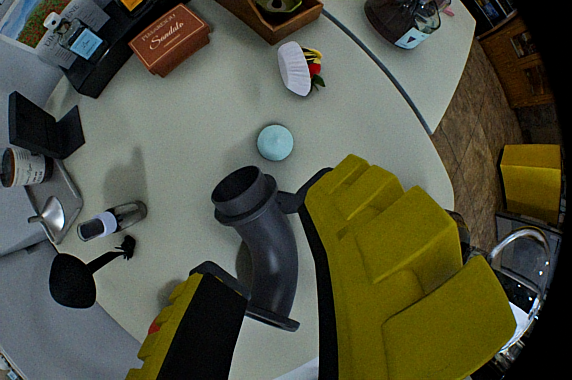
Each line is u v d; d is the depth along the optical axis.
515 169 0.523
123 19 0.191
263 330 0.255
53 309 0.449
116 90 0.245
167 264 0.257
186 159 0.244
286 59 0.184
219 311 0.056
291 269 0.196
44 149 0.196
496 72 0.642
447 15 0.170
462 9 0.149
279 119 0.232
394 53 0.207
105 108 0.248
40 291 0.453
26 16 0.083
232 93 0.233
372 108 0.220
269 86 0.229
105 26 0.194
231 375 0.270
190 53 0.227
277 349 0.257
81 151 0.257
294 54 0.179
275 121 0.232
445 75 0.196
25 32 0.099
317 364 0.299
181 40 0.194
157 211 0.252
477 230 0.872
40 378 0.191
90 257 0.270
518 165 0.472
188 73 0.235
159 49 0.197
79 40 0.150
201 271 0.065
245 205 0.167
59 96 0.255
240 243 0.247
